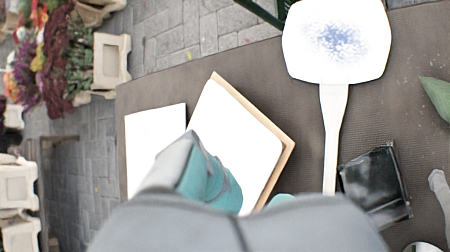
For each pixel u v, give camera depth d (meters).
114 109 1.865
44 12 1.718
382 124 0.282
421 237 0.253
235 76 0.385
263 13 0.815
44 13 1.723
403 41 0.269
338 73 0.303
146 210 0.053
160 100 0.462
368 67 0.285
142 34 1.723
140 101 0.491
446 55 0.243
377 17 0.278
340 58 0.302
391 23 0.276
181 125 0.425
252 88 0.370
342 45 0.300
